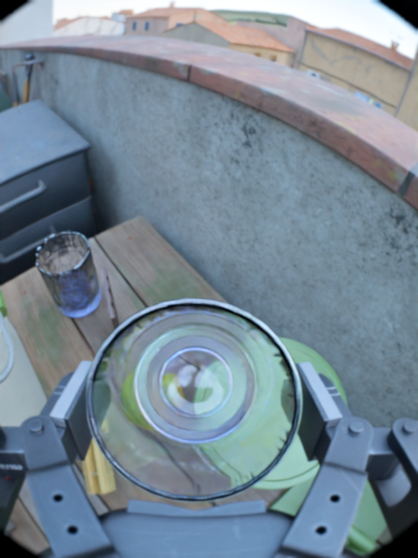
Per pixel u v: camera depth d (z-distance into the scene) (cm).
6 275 59.9
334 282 31.2
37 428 6.3
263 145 30.0
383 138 21.9
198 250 51.8
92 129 64.9
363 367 32.4
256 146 30.8
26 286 42.8
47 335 38.2
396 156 19.2
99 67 47.7
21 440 5.9
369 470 6.3
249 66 33.8
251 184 34.6
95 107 57.7
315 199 28.3
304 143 25.8
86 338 39.1
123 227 53.6
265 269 40.2
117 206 73.6
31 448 5.7
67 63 59.0
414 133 29.4
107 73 46.6
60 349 37.3
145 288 45.7
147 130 45.8
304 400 9.3
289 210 31.9
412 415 27.3
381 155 19.4
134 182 59.1
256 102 26.4
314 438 8.0
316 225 29.8
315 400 8.4
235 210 39.3
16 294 41.5
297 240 33.1
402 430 6.2
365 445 6.0
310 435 8.3
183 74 31.7
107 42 50.8
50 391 33.2
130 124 49.4
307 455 8.2
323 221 28.8
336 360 36.3
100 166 71.3
